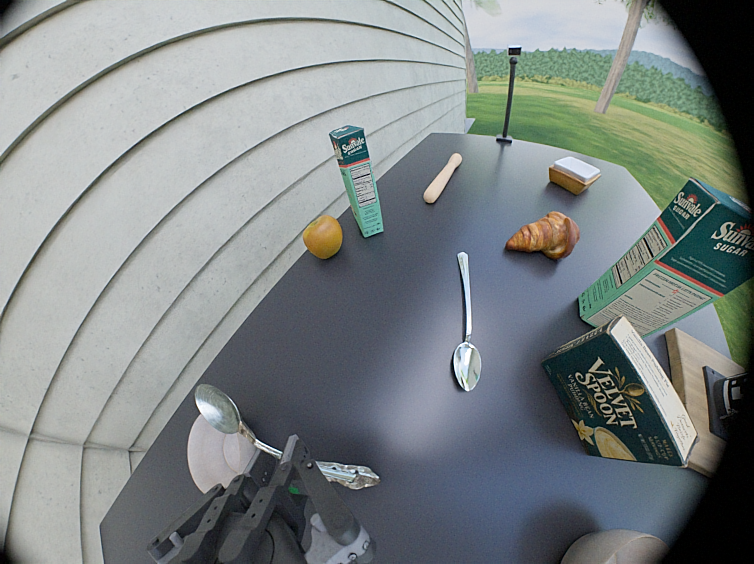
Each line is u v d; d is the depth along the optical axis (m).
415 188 0.372
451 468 0.107
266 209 0.549
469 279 0.209
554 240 0.152
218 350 0.574
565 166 0.215
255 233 0.550
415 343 0.192
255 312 0.306
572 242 0.132
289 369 0.223
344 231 0.354
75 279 0.193
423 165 0.433
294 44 0.329
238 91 0.322
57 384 0.163
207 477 0.128
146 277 0.334
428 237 0.275
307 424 0.175
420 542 0.074
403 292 0.235
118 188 0.225
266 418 0.190
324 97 0.495
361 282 0.268
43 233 0.119
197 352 0.515
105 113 0.141
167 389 0.434
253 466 0.094
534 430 0.092
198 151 0.325
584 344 0.071
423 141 0.561
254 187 0.481
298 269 0.332
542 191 0.240
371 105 0.674
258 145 0.439
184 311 0.444
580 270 0.140
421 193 0.353
